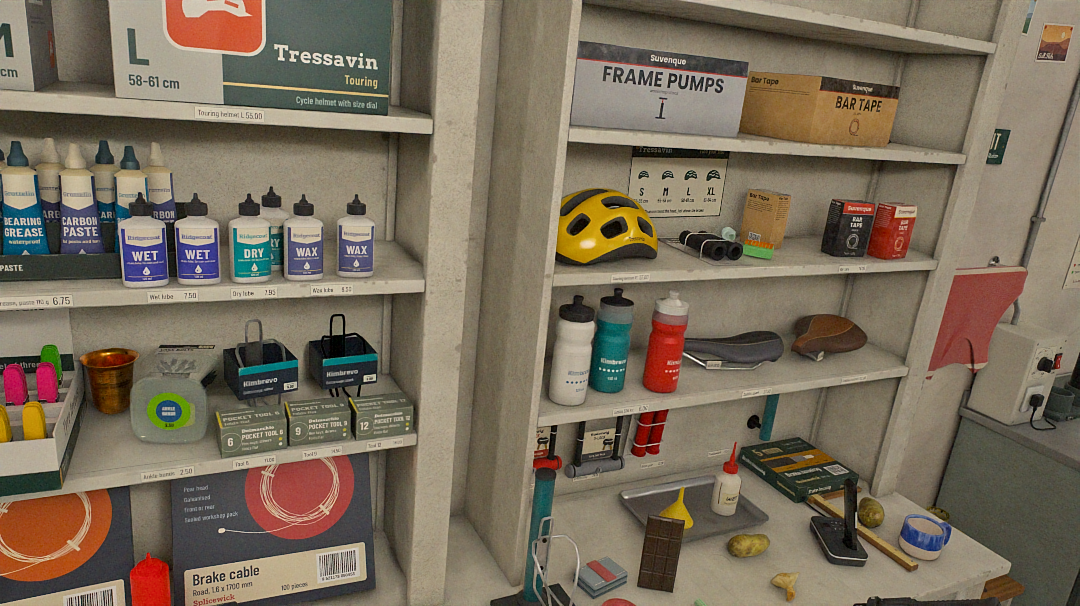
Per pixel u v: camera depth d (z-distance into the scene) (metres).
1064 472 2.233
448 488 1.323
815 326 1.869
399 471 1.465
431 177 1.128
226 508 1.304
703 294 1.815
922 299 1.799
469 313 1.540
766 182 1.791
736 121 1.413
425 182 1.226
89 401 1.257
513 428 1.424
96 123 1.141
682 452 1.960
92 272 1.015
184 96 0.950
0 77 0.872
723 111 1.395
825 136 1.503
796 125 1.499
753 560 1.637
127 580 1.238
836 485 1.938
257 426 1.137
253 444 1.143
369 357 1.308
